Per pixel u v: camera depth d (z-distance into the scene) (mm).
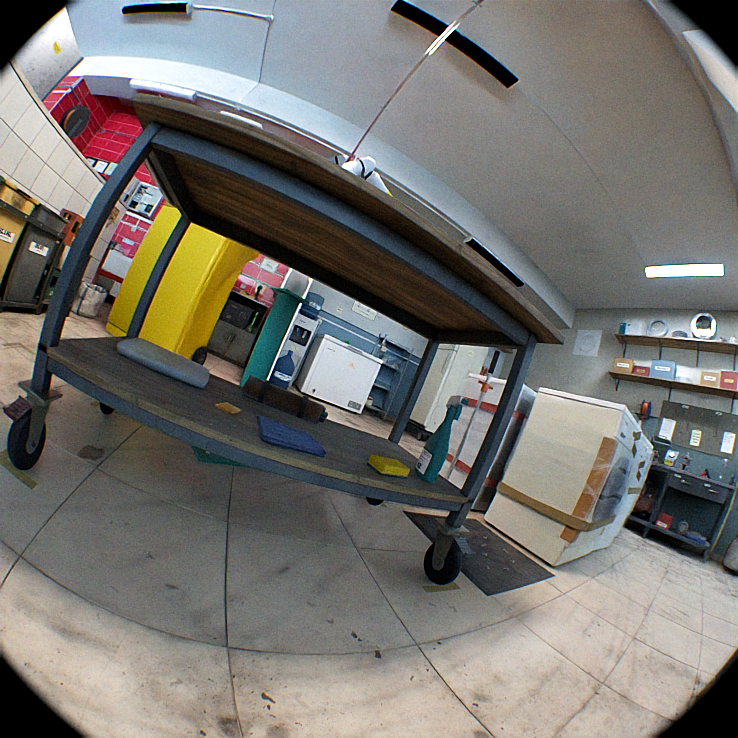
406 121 2499
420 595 640
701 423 1990
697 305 2301
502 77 1434
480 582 769
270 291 4101
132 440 741
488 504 1635
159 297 1786
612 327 3833
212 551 510
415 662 375
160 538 449
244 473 983
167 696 122
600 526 1015
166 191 691
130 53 1257
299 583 542
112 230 1965
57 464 393
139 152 367
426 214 3558
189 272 1816
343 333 4591
